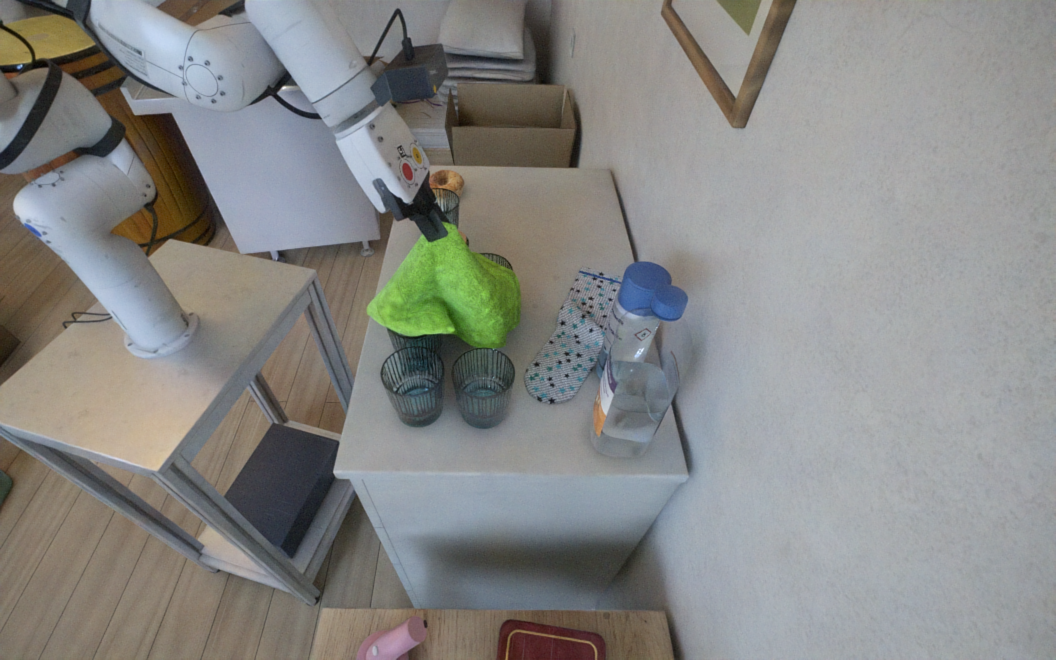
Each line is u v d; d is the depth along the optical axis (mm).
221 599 1411
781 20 473
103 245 712
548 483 693
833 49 410
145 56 452
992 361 275
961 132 295
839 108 402
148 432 771
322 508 1437
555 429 702
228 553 1350
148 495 1604
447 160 2473
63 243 680
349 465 659
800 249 452
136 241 2139
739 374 563
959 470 293
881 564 351
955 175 298
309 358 1983
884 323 352
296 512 1326
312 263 2353
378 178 568
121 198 715
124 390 821
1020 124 261
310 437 1473
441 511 774
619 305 643
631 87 1040
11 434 819
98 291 761
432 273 675
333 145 1920
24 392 814
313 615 1390
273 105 1766
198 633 1355
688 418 710
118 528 1534
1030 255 255
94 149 688
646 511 772
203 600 1408
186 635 1351
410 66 479
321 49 483
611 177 1131
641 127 963
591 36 1503
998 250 272
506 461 668
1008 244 267
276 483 1377
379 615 728
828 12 416
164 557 1481
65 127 641
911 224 330
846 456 388
